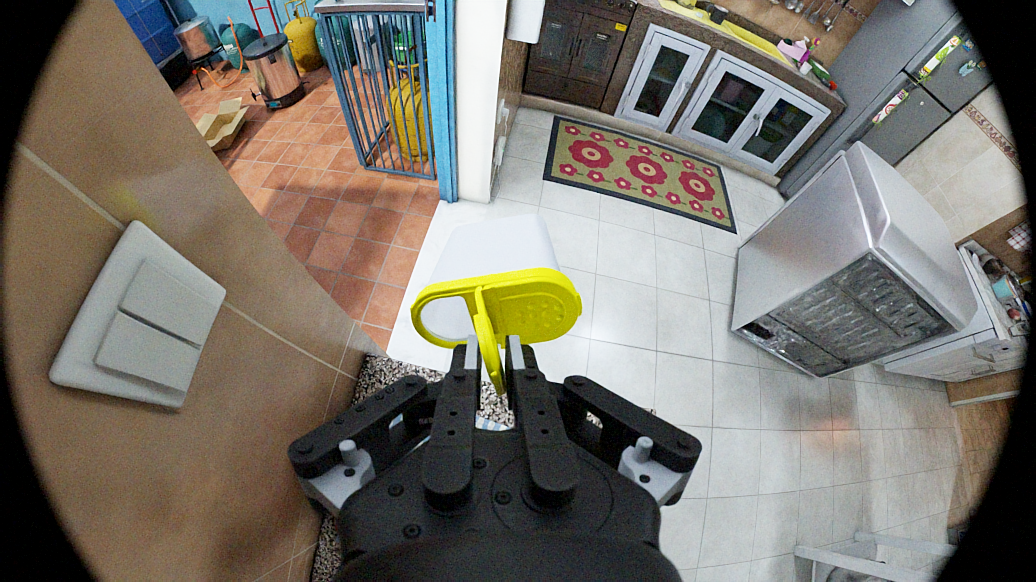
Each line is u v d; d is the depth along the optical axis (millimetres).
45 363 59
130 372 93
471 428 90
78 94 57
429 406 118
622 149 2018
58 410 63
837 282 929
